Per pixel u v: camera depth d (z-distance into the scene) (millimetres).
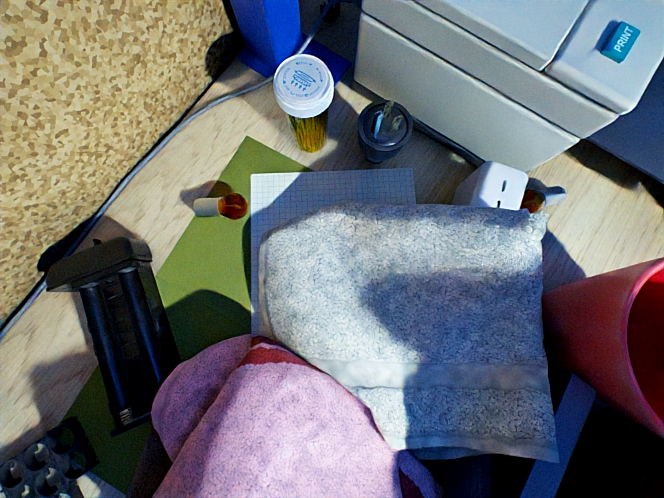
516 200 222
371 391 203
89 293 245
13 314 260
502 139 231
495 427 194
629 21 168
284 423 183
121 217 272
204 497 160
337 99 293
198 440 181
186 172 279
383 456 199
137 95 240
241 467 169
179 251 266
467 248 189
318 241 239
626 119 234
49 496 225
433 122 261
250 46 283
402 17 194
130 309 239
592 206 276
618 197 278
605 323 174
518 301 192
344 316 223
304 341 218
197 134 286
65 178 229
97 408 243
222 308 258
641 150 230
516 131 217
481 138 243
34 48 170
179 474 173
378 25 211
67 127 209
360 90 283
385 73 245
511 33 166
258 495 164
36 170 208
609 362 170
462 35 181
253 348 209
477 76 198
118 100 229
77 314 257
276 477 171
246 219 271
